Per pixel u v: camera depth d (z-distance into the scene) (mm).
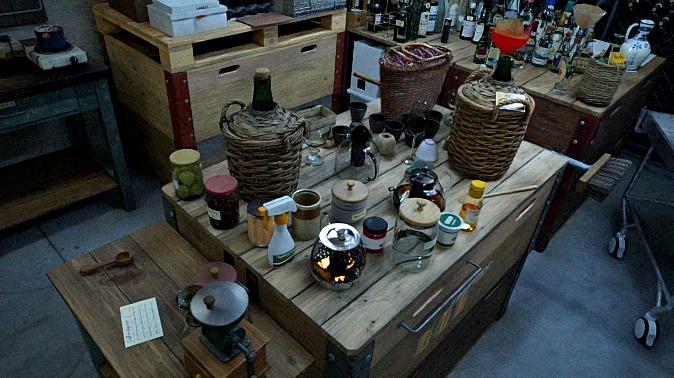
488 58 2455
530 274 2433
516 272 1982
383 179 1521
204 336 956
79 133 2735
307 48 3052
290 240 1140
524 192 1514
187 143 2404
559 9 3307
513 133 1437
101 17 2492
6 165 2602
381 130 1769
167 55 2133
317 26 3027
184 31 2187
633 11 3254
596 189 1615
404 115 1806
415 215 1107
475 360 1980
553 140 2280
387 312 1068
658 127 2180
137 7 2262
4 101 1936
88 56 2253
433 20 2831
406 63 1905
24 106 1999
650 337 2058
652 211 2985
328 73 2973
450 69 2523
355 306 1076
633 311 2270
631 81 2448
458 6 2966
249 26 2381
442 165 1619
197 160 1305
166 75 2208
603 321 2205
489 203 1450
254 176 1280
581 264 2524
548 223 2473
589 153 2321
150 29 2235
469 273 1395
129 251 1287
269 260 1155
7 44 2204
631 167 3435
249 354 891
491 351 2023
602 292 2361
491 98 1410
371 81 2291
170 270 1239
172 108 2301
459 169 1572
